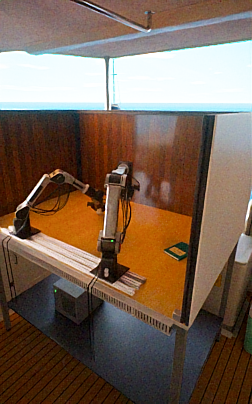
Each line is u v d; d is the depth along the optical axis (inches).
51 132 74.41
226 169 31.93
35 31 65.11
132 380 52.49
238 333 74.28
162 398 49.28
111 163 78.08
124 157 74.58
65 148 80.09
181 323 34.08
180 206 68.28
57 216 67.07
